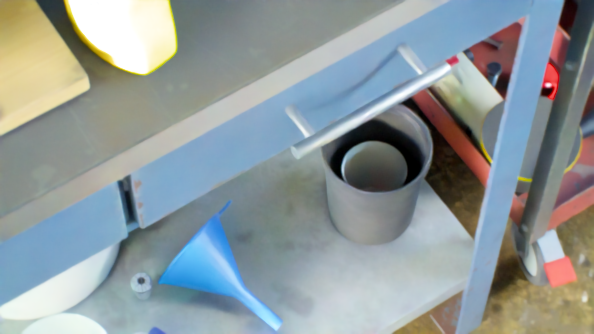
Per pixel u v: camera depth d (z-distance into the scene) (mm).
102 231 1190
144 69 1089
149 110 1086
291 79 1134
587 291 2009
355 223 1793
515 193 1918
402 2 1140
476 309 1921
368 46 1210
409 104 2164
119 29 1057
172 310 1798
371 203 1735
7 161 1065
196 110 1087
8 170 1061
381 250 1838
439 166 2109
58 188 1062
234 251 1838
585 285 2014
